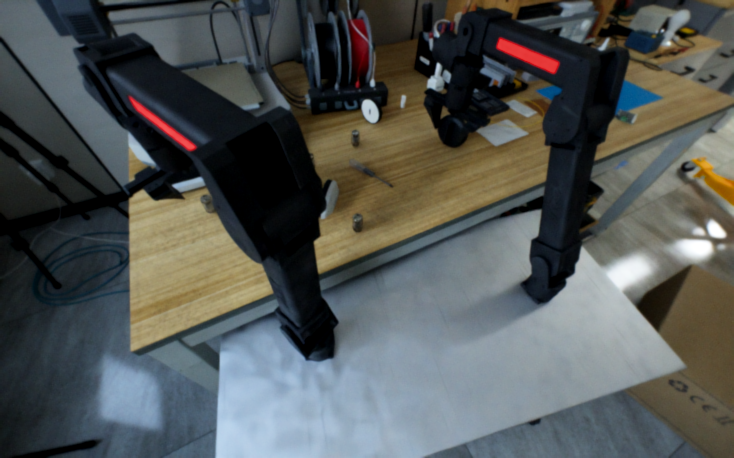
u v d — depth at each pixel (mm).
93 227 1554
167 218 635
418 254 713
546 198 534
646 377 552
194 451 982
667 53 1276
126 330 1224
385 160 776
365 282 663
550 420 1060
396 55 1196
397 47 1248
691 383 917
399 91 1010
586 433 1038
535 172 759
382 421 499
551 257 561
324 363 554
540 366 560
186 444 993
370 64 889
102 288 1339
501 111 931
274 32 1077
